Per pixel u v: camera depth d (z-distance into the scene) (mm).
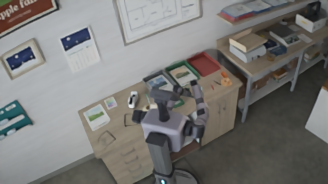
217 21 2768
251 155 2913
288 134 3020
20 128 2339
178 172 2630
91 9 1997
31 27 1815
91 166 3117
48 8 1786
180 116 1707
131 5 2148
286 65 3590
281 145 2928
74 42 2106
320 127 2789
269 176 2673
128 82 2716
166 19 2424
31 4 1687
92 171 3062
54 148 2766
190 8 2470
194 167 2928
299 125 3082
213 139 3028
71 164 3074
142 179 2908
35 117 2376
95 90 2564
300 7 3368
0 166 2491
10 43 1792
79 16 1983
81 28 2056
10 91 2053
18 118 2202
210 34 2846
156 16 2348
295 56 2907
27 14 1720
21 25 1742
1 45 1755
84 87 2471
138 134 2278
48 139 2639
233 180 2727
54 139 2684
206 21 2693
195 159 3002
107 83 2585
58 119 2546
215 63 2809
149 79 2775
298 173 2613
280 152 2862
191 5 2451
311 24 2949
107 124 2410
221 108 2675
